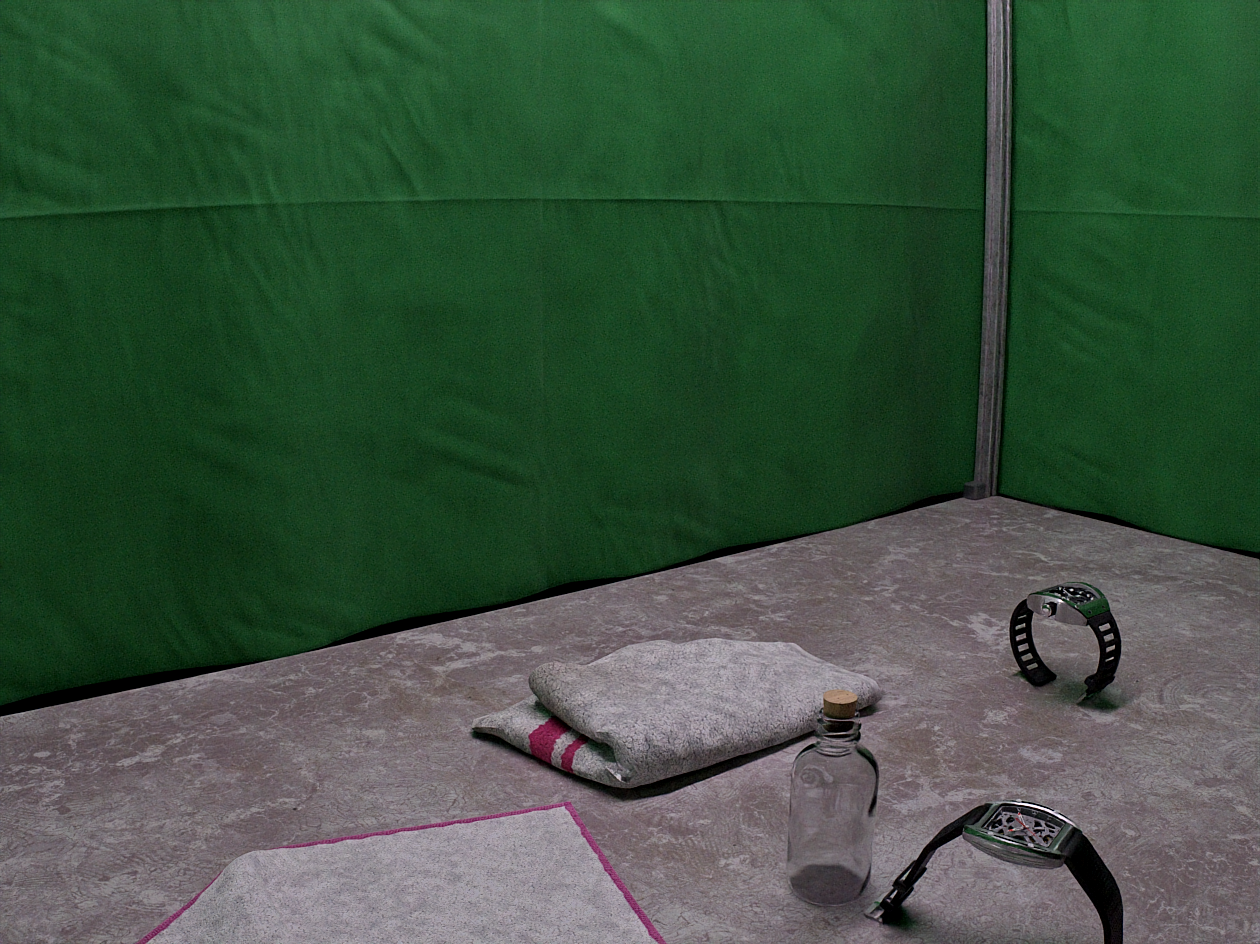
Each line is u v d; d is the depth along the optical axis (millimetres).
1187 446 1007
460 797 573
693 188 910
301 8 691
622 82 855
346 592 797
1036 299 1141
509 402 846
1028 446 1175
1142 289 1039
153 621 719
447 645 789
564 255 863
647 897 483
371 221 764
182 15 648
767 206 974
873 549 1014
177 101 659
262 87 683
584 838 529
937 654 762
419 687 715
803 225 1000
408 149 771
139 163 657
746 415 1007
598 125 855
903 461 1146
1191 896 457
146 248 670
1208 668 714
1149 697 674
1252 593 862
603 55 844
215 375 704
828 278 1023
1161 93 978
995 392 1172
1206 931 430
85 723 642
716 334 965
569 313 877
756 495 1030
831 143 997
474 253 809
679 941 449
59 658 686
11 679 664
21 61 600
